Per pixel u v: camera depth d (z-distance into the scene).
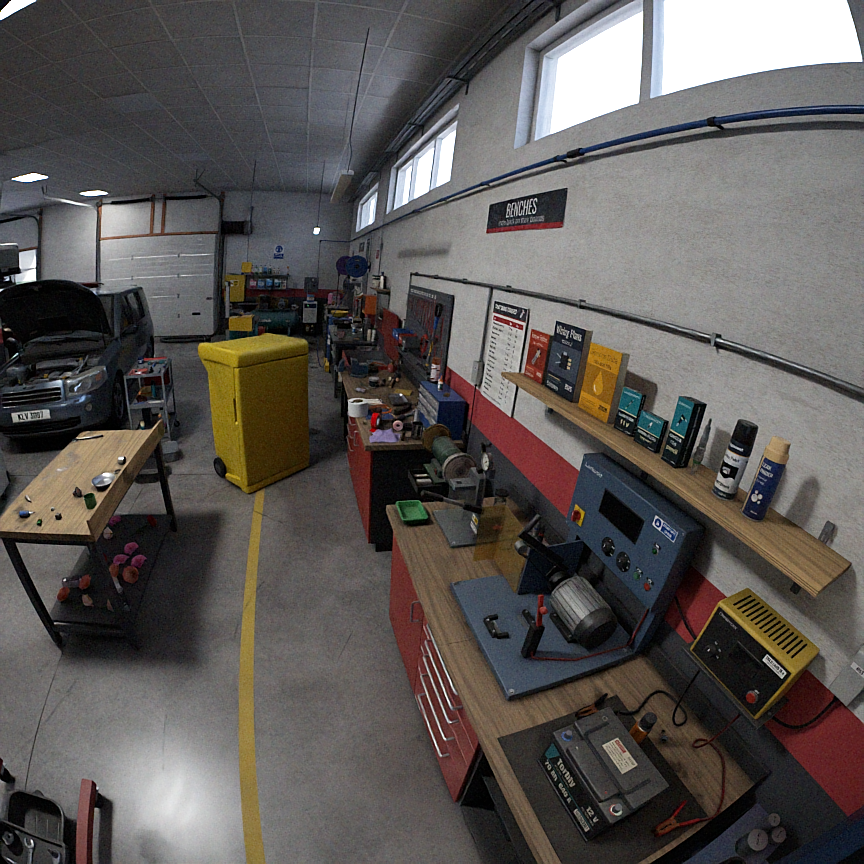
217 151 5.324
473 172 2.678
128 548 2.247
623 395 1.266
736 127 0.845
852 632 0.626
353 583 2.707
